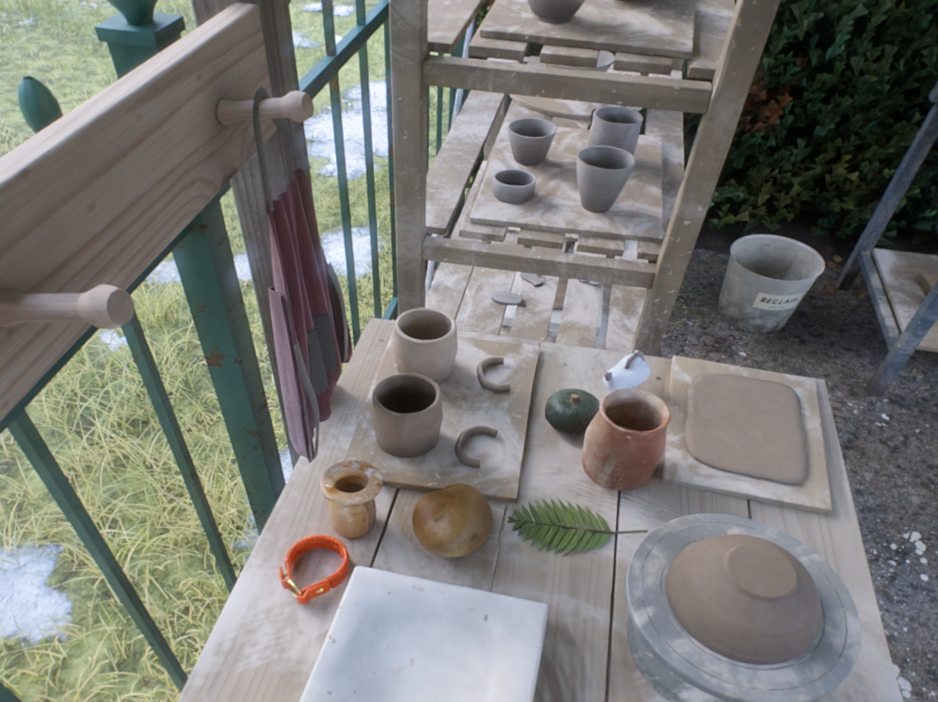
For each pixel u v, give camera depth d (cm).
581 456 95.1
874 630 78.6
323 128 347.6
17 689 148.2
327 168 320.2
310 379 75.8
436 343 96.2
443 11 109.3
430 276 159.3
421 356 97.5
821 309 257.9
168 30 74.2
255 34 60.8
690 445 95.1
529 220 122.0
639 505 89.7
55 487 74.3
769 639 62.6
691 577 66.3
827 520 89.1
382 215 289.4
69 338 44.7
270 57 64.4
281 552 82.8
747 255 250.3
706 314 253.3
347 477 81.9
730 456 93.7
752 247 248.5
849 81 252.0
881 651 76.9
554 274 120.2
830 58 233.1
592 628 77.4
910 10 220.5
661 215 124.8
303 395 72.6
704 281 268.1
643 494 90.9
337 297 80.1
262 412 119.6
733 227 297.0
